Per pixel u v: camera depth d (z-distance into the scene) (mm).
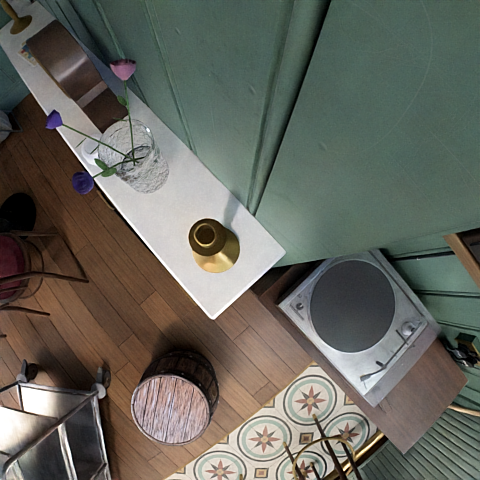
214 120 312
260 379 1579
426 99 90
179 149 553
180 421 1133
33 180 1767
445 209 123
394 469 1161
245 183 407
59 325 1626
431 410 815
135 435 1526
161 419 1134
